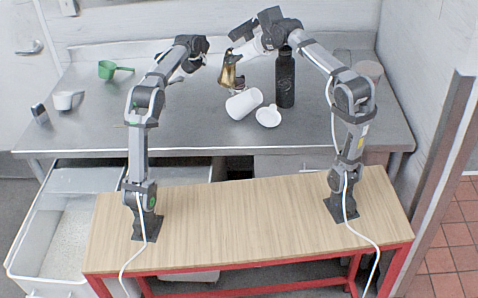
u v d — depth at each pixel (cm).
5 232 226.2
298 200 120.9
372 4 168.7
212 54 186.9
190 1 173.1
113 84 173.5
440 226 207.5
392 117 141.5
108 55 190.3
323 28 178.4
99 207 124.4
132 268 106.4
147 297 172.9
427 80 121.6
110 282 141.8
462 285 178.8
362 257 186.7
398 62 150.2
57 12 178.0
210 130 143.3
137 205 107.0
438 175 122.4
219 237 112.7
